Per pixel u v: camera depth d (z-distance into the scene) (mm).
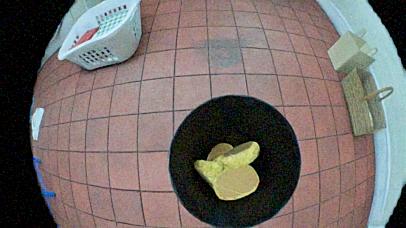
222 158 340
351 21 696
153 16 746
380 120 642
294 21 835
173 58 688
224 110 256
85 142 567
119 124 603
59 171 502
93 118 596
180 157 238
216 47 724
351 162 661
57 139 541
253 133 314
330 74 764
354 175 647
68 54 386
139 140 598
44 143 507
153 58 681
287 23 819
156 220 536
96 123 591
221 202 282
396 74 399
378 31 428
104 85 632
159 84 655
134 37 601
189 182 263
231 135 382
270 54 741
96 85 628
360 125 626
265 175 298
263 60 727
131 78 651
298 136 660
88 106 603
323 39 833
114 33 423
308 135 666
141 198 553
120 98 627
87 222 473
